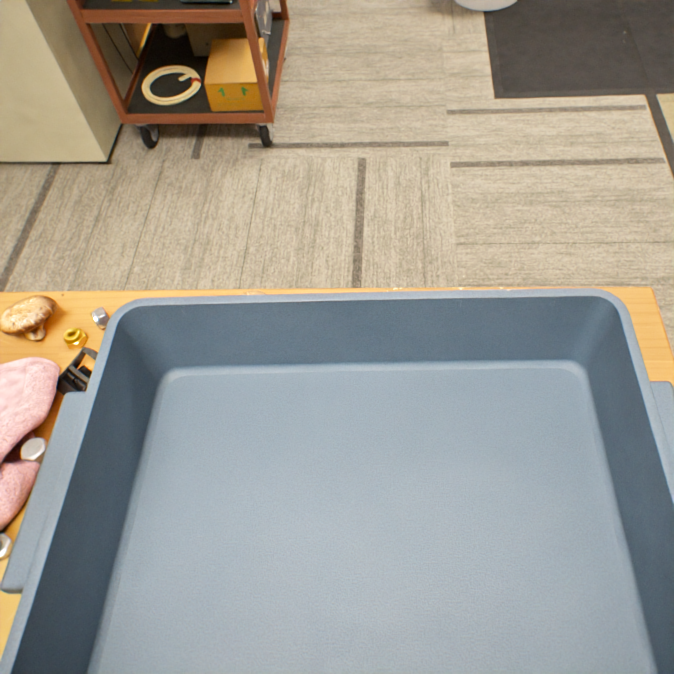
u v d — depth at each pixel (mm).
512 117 2113
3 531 545
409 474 555
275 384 609
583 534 524
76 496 473
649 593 481
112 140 2039
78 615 470
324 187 1951
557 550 518
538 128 2078
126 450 546
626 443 518
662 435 471
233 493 551
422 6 2507
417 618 493
